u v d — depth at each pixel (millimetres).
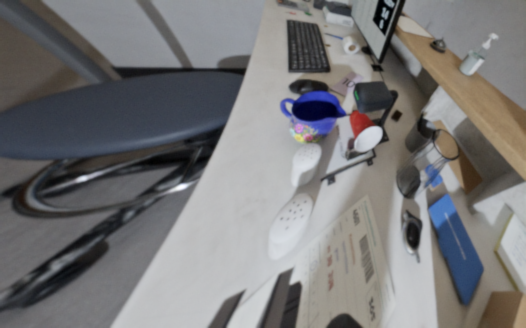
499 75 1709
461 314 308
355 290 273
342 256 287
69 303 714
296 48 632
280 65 550
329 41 804
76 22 1000
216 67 1295
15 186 782
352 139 438
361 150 401
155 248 780
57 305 712
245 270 258
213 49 1215
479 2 1892
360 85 330
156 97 655
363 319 263
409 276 304
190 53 1190
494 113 424
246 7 1129
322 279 269
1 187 847
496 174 505
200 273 252
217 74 786
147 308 237
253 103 419
